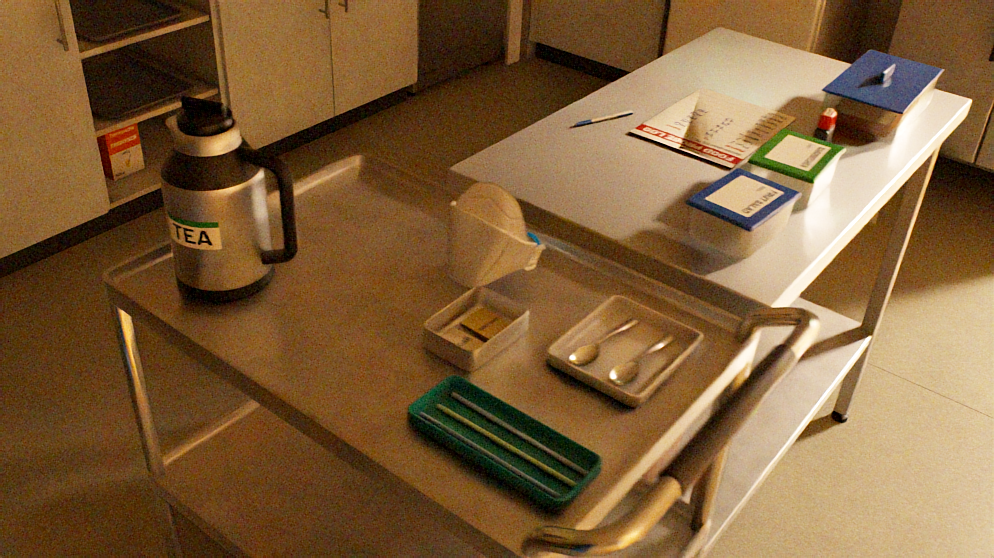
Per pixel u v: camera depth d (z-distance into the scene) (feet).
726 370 3.787
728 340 4.040
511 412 3.540
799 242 4.853
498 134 12.404
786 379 7.081
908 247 10.564
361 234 4.595
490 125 12.615
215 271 3.986
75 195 9.340
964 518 7.282
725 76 6.644
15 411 7.757
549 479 3.320
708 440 3.085
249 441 5.058
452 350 3.771
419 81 13.038
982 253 10.536
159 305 4.053
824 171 5.060
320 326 3.987
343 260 4.403
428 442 3.455
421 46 12.654
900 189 11.692
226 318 4.001
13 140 8.602
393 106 12.965
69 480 7.175
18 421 7.664
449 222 4.348
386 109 12.875
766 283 4.529
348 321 4.025
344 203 4.829
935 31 10.390
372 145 11.979
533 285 4.309
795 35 11.533
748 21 11.836
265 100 10.831
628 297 4.266
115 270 4.169
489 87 13.648
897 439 7.984
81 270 9.448
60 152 9.029
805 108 6.256
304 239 4.534
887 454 7.830
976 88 10.372
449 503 3.143
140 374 4.422
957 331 9.298
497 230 4.130
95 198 9.537
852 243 10.576
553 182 5.251
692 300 4.173
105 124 9.512
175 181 3.789
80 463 7.324
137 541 6.738
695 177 5.380
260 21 10.332
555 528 2.897
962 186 11.843
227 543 4.476
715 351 3.974
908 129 6.067
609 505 3.268
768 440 6.532
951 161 12.412
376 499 4.768
